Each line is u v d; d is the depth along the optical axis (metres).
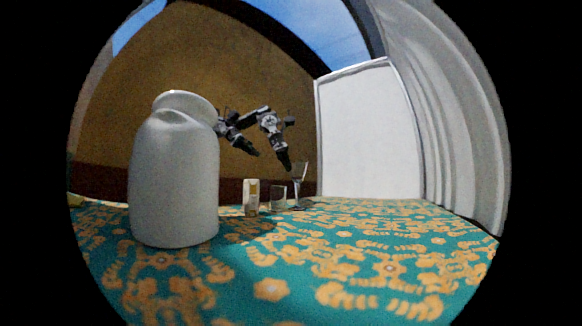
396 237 0.162
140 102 0.431
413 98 0.477
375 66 0.710
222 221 0.268
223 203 0.915
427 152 0.436
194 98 0.154
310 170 1.888
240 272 0.105
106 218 0.071
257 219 0.315
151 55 0.368
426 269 0.061
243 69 1.064
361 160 0.814
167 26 0.332
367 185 0.777
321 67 2.494
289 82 1.622
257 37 1.165
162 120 0.118
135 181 0.094
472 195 0.094
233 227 0.240
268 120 0.478
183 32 0.496
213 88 0.858
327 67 2.499
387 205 0.457
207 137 0.173
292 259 0.140
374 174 0.745
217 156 0.204
